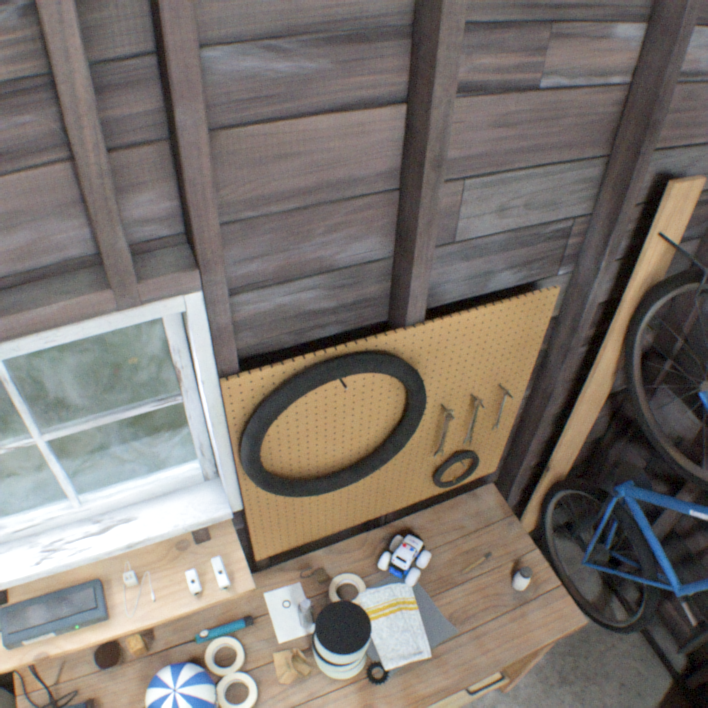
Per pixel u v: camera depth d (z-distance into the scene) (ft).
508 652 5.709
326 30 3.136
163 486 5.223
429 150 3.551
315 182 3.757
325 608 5.238
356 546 6.581
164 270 3.450
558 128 4.247
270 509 5.491
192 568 5.330
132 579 5.101
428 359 4.895
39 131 2.840
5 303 3.223
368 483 5.894
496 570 6.376
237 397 4.274
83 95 2.533
